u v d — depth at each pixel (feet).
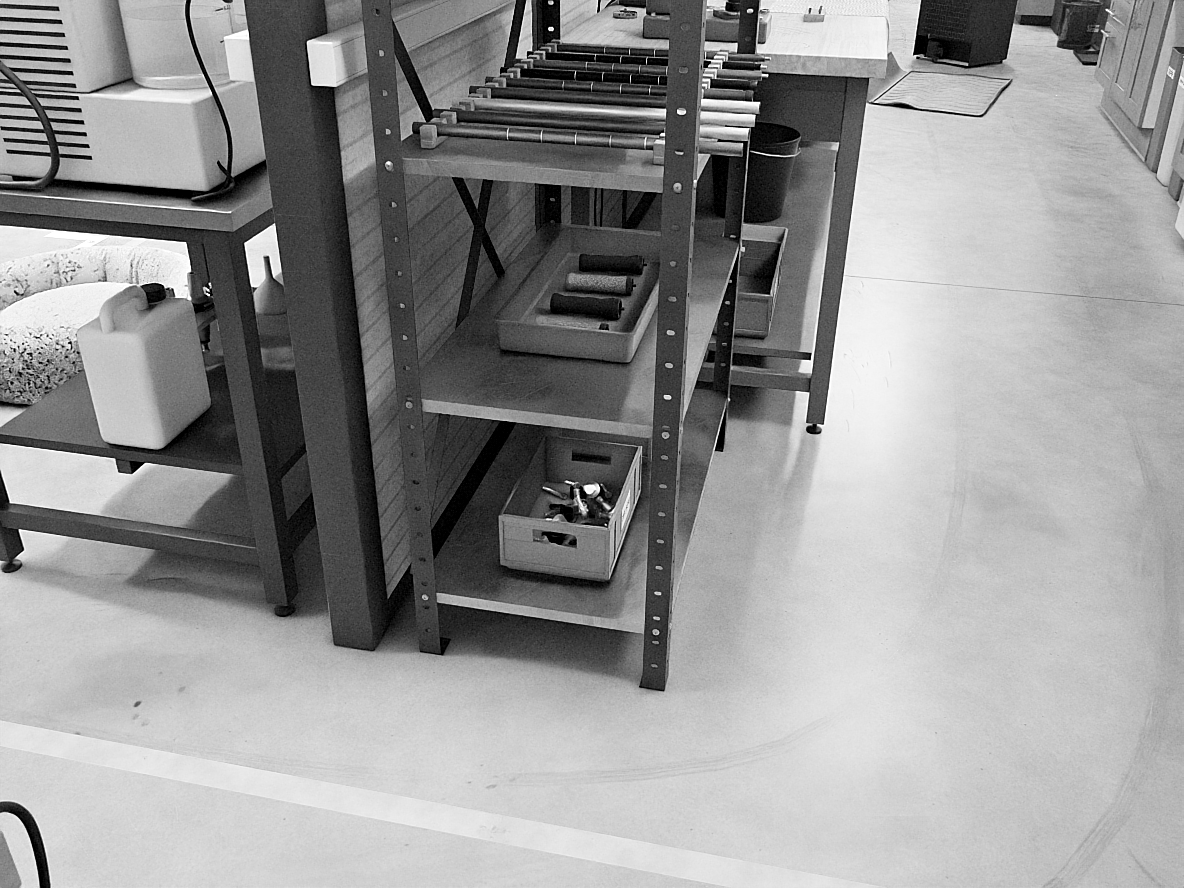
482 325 6.452
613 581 6.348
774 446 8.673
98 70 5.392
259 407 6.042
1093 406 9.329
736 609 6.867
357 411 5.817
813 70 7.395
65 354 8.827
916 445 8.710
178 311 6.531
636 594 6.244
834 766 5.730
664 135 5.021
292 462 6.543
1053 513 7.866
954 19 22.168
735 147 4.905
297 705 6.083
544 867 5.157
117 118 5.381
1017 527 7.704
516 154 5.078
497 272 7.204
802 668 6.393
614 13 8.633
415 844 5.266
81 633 6.600
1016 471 8.374
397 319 5.412
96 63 5.372
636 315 6.582
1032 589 7.079
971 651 6.540
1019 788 5.612
